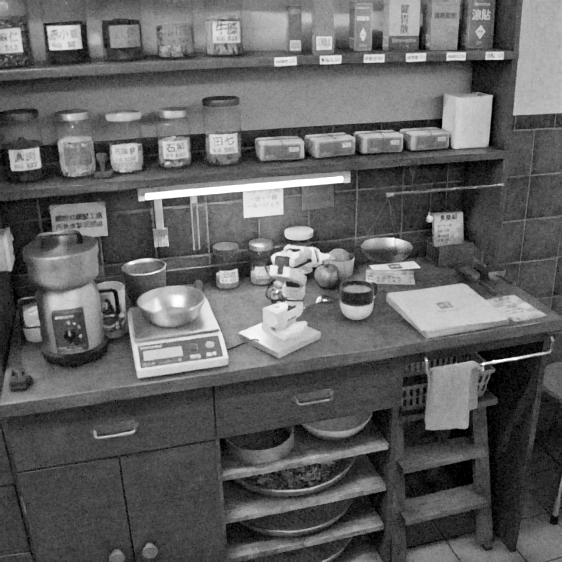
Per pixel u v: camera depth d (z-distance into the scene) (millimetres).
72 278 1533
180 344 1614
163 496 1700
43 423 1535
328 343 1720
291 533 1923
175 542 1763
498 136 2005
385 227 2213
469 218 2227
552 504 2406
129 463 1637
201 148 1951
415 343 1723
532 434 2023
